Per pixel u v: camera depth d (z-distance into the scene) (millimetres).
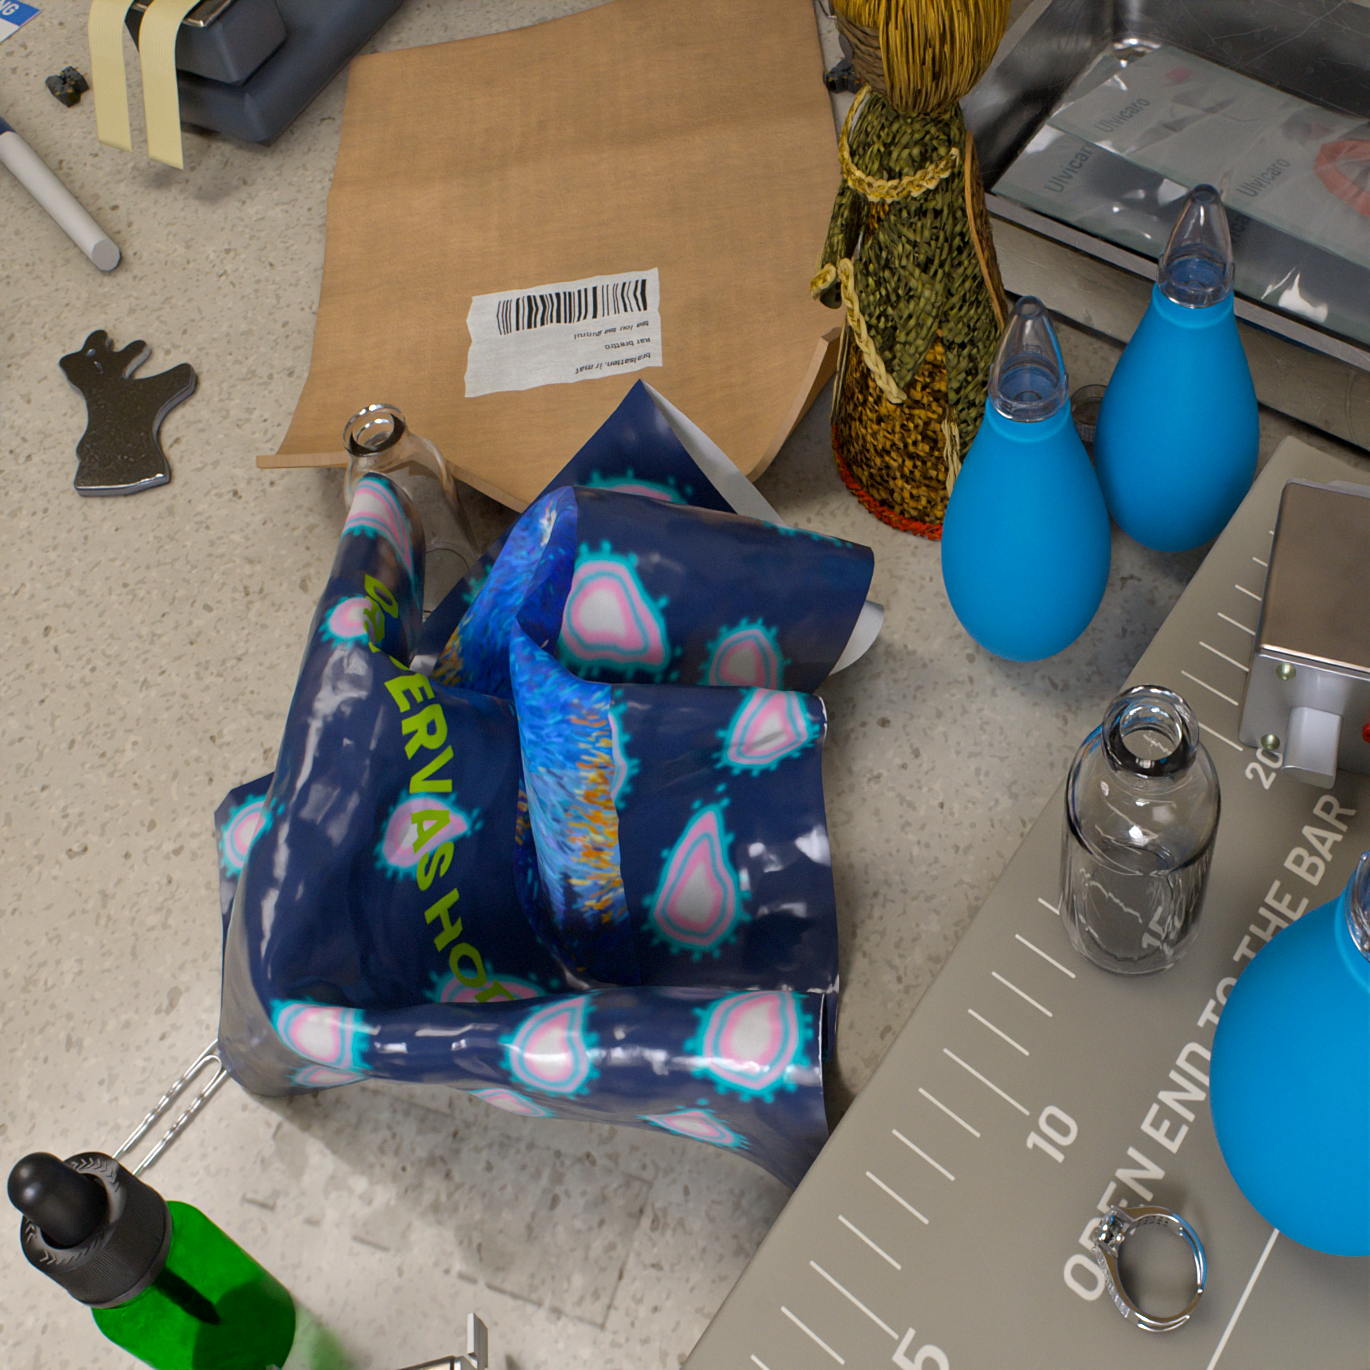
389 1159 368
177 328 539
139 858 419
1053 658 437
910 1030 308
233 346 532
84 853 421
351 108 598
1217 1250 281
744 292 524
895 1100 301
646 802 356
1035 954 316
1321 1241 255
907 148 385
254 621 463
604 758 340
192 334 536
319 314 532
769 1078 308
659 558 359
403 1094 377
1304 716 322
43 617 469
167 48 546
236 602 467
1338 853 324
